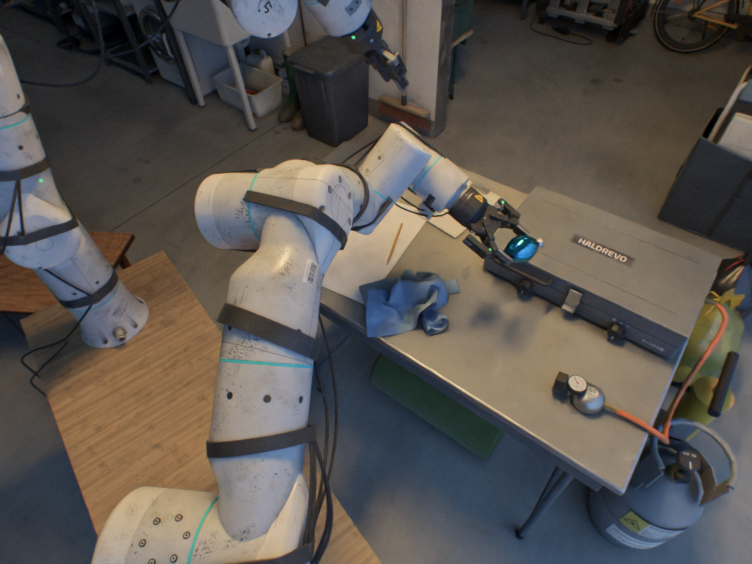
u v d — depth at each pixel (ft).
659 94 10.196
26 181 2.501
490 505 5.010
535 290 3.842
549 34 12.269
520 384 3.384
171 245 7.703
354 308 3.871
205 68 10.442
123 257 6.589
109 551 1.510
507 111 9.958
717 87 10.305
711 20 10.593
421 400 5.282
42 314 3.906
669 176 8.408
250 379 1.590
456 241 4.326
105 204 8.432
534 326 3.699
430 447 5.430
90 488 2.990
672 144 9.018
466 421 5.053
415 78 8.726
